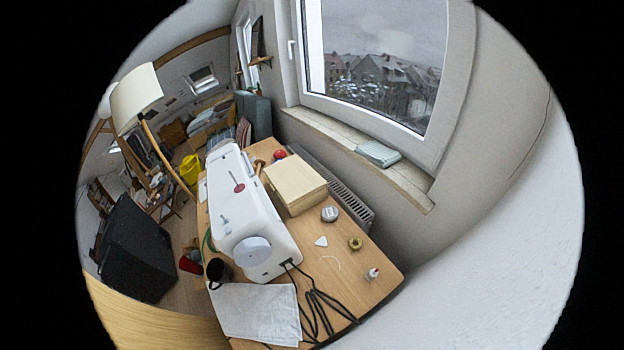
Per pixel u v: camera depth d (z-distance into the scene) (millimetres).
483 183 222
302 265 451
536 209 57
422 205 372
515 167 136
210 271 372
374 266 442
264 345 300
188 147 2832
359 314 360
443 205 352
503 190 180
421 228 467
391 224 610
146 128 333
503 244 102
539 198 55
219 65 1869
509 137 123
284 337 313
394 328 190
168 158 2482
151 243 824
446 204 341
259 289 392
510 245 86
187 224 1406
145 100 198
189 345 245
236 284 398
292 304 371
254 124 995
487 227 187
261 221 236
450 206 332
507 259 78
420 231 477
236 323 328
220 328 501
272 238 278
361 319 433
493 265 99
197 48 860
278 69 665
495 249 116
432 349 77
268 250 243
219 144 1379
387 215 605
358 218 621
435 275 273
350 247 473
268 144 880
